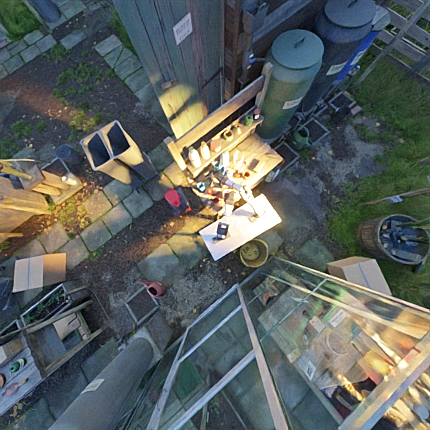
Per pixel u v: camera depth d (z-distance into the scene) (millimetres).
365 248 1996
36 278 2081
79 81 3156
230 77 1610
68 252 2427
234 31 1268
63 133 2913
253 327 1096
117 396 1127
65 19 3575
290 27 1588
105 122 2901
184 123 1798
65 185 2516
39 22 3542
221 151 1360
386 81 2669
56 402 2025
